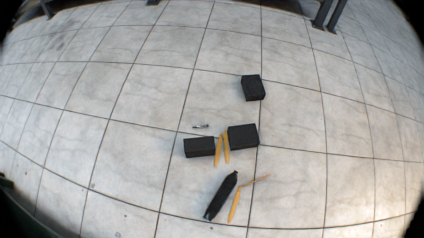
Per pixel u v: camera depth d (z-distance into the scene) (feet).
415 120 2.622
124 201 2.034
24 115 2.479
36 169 2.082
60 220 1.813
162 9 3.609
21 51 3.356
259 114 2.573
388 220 1.816
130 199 2.050
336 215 1.961
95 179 2.121
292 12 3.720
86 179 2.110
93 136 2.373
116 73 2.841
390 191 2.024
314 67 2.989
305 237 1.868
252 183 2.178
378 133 2.471
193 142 2.122
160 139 2.390
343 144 2.391
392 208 1.893
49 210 1.845
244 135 2.275
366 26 3.931
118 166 2.216
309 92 2.753
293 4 3.903
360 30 3.761
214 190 2.139
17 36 3.805
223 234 1.918
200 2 3.724
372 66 3.166
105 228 1.861
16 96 2.672
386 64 3.274
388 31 4.105
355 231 1.828
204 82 2.770
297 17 3.641
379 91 2.869
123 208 1.995
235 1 3.777
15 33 3.946
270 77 2.844
